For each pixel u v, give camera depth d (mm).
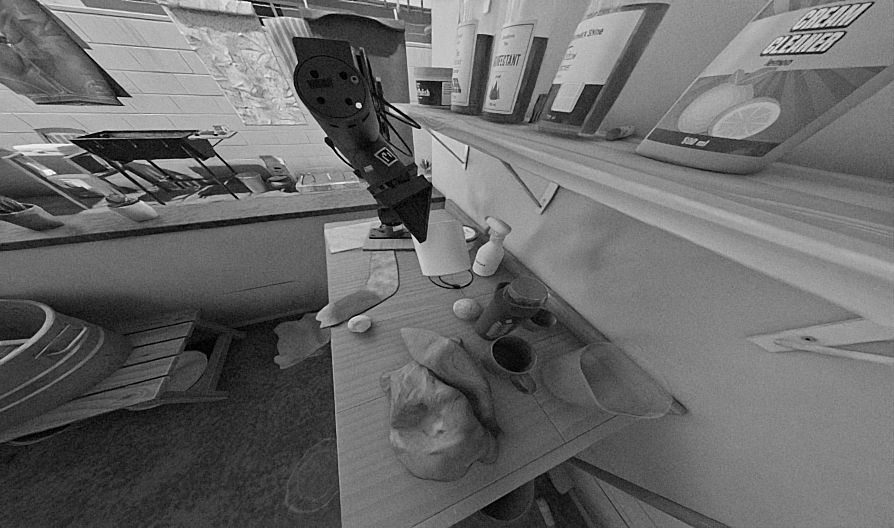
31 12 961
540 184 430
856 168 157
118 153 2046
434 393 303
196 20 1118
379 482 284
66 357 628
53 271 681
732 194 111
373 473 291
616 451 495
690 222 105
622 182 126
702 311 266
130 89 2075
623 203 130
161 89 2135
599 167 142
